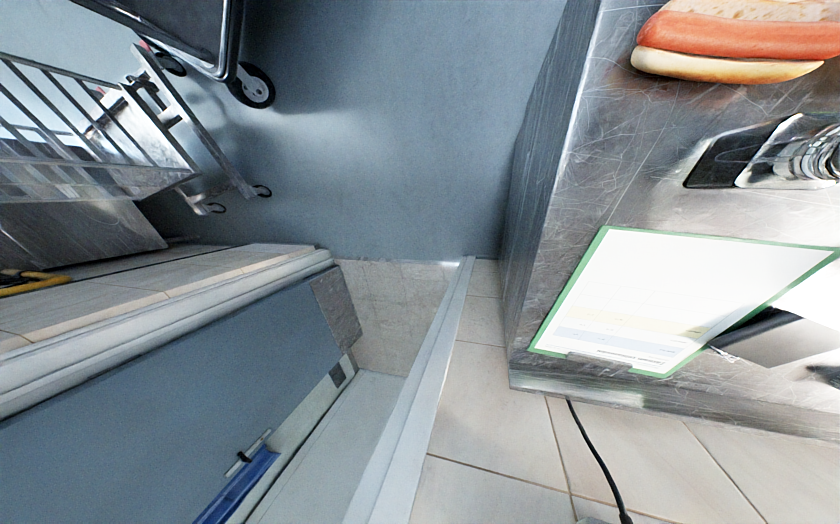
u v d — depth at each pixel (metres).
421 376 0.435
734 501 0.255
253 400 1.009
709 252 0.237
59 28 1.071
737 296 0.255
